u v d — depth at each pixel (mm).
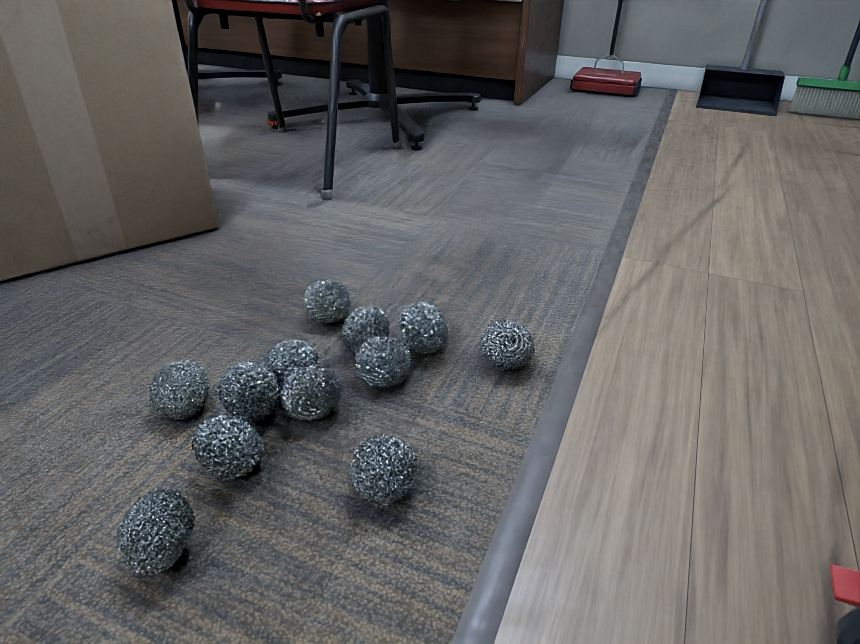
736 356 998
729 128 2142
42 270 1190
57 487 749
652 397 908
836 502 746
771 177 1724
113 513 717
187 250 1291
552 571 661
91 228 1207
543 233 1388
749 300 1150
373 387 919
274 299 1129
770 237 1387
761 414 880
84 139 1127
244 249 1299
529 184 1650
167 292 1144
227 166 1737
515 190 1611
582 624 611
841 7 2277
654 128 2124
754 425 860
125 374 936
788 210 1522
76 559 665
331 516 718
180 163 1253
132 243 1269
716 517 725
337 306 1023
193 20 1537
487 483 764
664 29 2548
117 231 1240
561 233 1389
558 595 637
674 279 1215
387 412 872
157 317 1072
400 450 718
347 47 2554
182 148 1241
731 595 640
